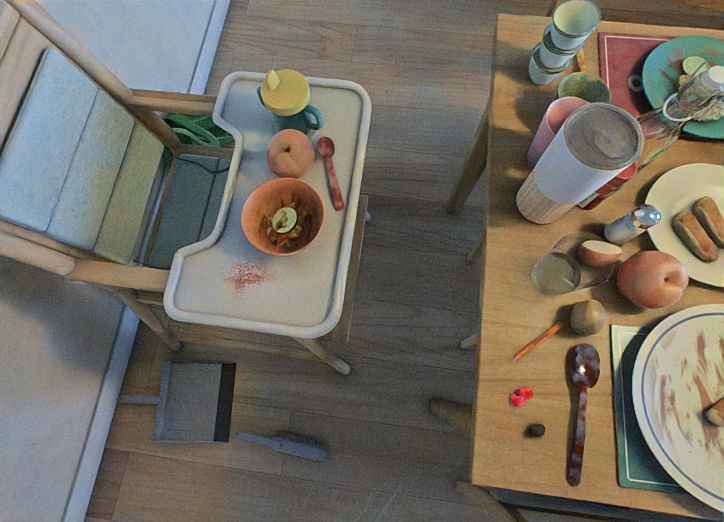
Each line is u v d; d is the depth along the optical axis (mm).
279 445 1190
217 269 657
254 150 714
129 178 769
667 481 527
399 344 1326
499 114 690
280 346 1335
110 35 1093
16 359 927
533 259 618
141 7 1203
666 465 511
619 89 691
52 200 624
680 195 630
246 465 1239
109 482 1237
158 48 1308
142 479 1237
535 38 731
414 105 1572
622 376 564
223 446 1256
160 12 1295
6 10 555
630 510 779
